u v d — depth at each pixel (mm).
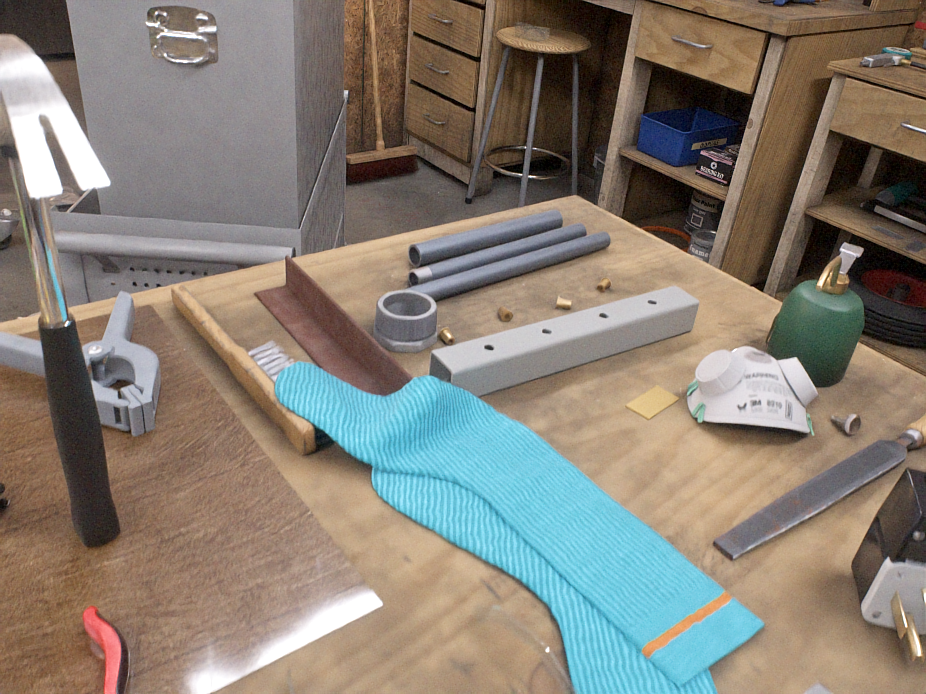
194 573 534
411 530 585
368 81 3346
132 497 587
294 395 653
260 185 1072
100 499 532
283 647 493
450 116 3178
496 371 721
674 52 2271
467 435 674
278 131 1034
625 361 800
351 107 3357
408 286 890
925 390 803
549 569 560
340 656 493
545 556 566
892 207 2233
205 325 746
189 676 472
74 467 509
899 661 526
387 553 565
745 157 2196
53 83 377
